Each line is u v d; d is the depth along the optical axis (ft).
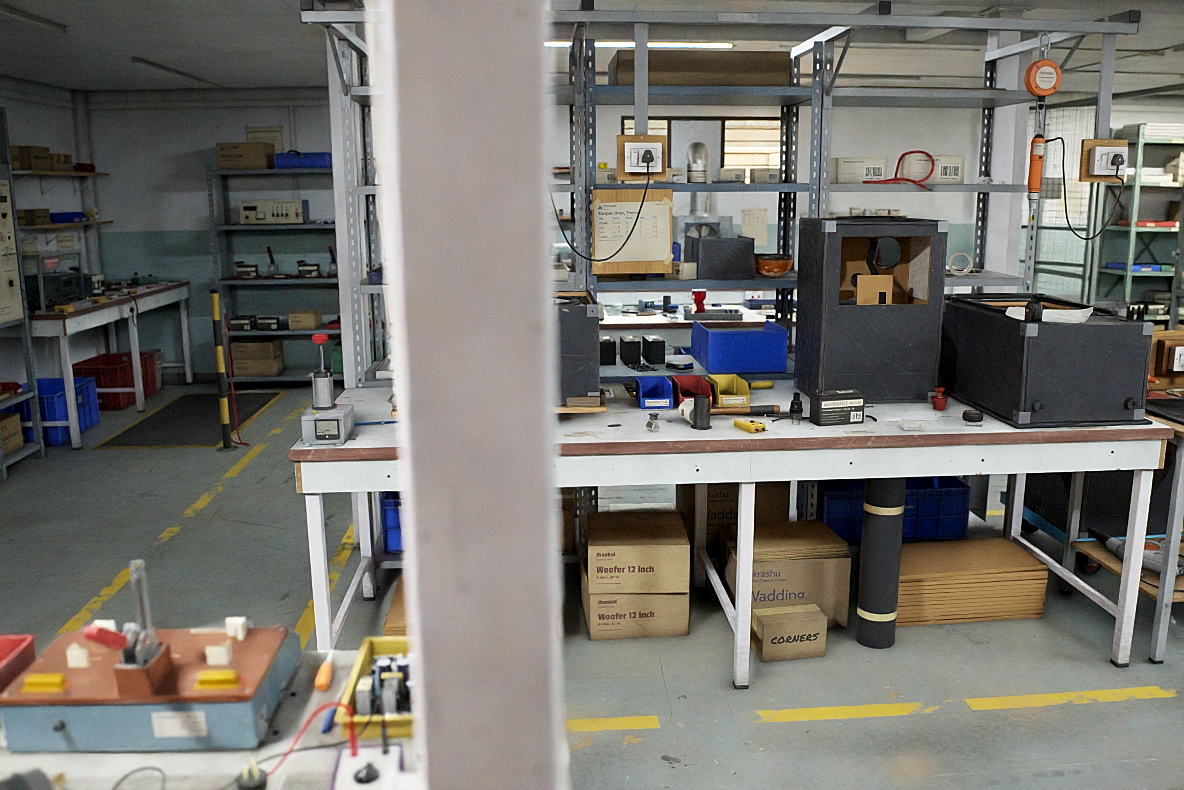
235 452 18.377
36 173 20.026
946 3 12.398
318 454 8.654
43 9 13.167
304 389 24.268
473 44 1.841
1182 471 9.427
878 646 10.343
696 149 24.360
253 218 23.320
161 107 23.690
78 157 23.523
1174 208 25.742
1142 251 26.274
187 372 24.904
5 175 16.795
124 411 21.898
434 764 2.146
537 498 2.036
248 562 12.872
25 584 12.076
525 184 1.902
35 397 17.784
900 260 10.936
